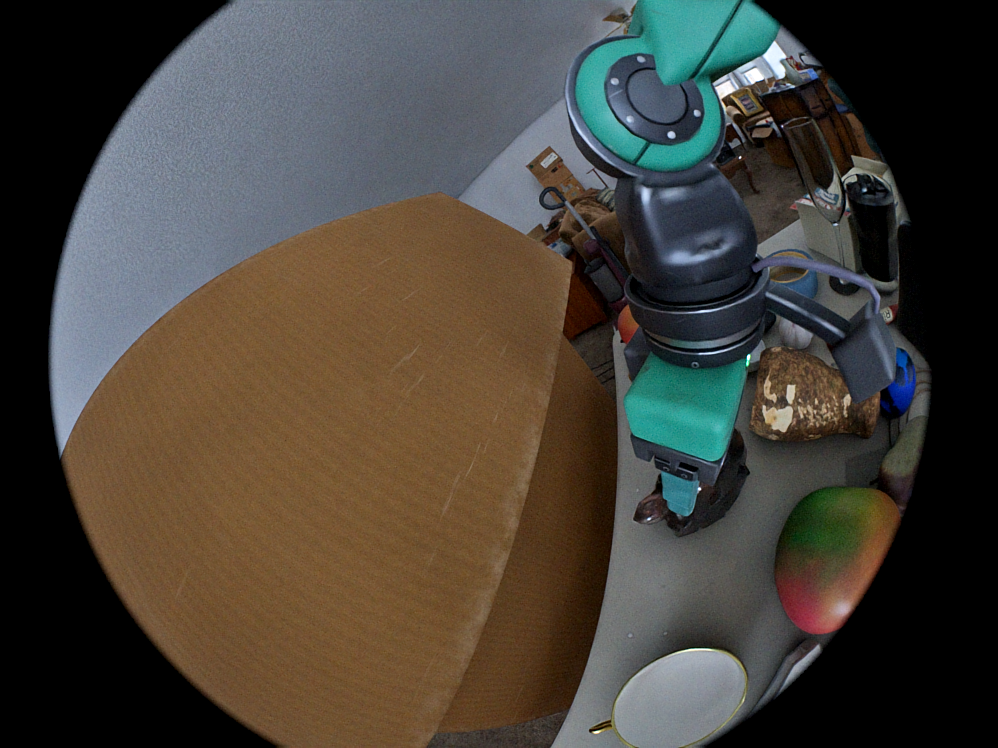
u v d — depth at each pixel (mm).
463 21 714
